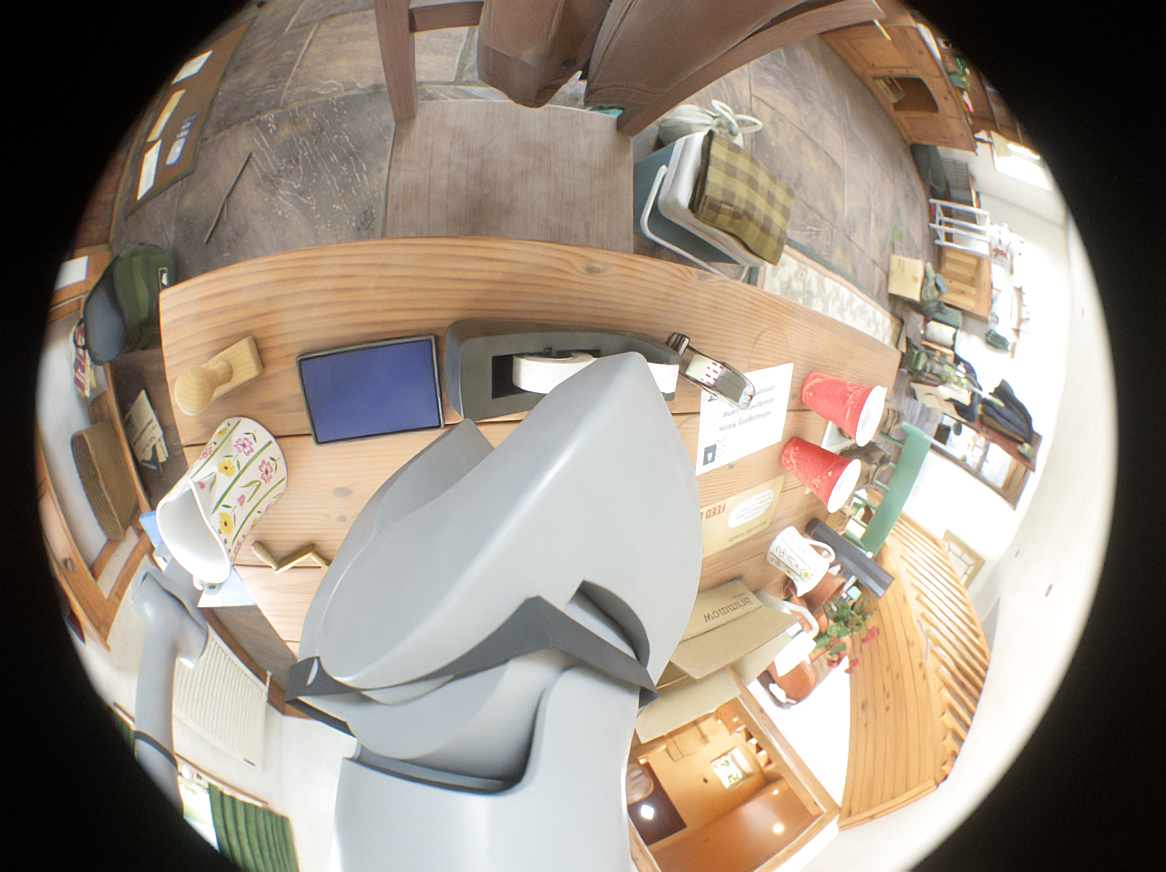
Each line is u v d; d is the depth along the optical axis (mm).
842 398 332
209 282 128
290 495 224
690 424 346
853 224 1253
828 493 353
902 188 1300
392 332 212
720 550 484
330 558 262
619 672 60
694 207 634
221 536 118
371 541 76
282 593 253
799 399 407
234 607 913
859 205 1213
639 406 84
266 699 937
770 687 1747
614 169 456
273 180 482
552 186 442
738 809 2675
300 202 560
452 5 109
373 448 241
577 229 487
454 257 206
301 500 230
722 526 452
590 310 258
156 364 470
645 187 752
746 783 3329
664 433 99
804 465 396
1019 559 877
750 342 331
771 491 469
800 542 526
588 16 119
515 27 127
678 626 92
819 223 1171
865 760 857
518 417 276
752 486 443
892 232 1421
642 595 77
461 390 185
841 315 1469
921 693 793
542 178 431
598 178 456
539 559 55
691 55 162
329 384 198
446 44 461
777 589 705
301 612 271
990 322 1534
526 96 243
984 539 1720
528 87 223
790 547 528
